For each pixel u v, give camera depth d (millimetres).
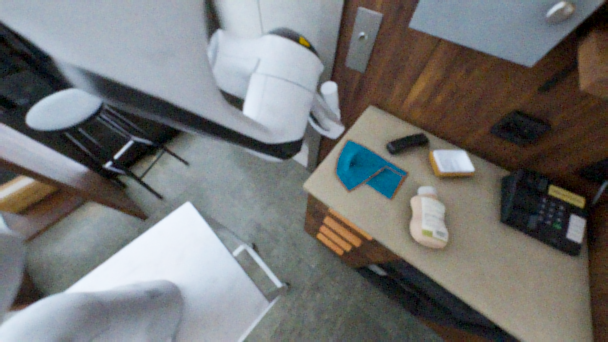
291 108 248
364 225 574
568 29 374
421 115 753
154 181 1591
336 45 755
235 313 438
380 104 829
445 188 651
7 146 823
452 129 718
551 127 549
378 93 799
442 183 660
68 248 1309
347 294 1235
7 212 990
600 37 352
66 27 74
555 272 528
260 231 1417
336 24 697
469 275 516
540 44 406
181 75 108
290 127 255
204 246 509
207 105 134
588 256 555
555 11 351
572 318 476
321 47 797
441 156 683
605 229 557
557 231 558
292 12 885
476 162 713
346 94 902
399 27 601
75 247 1314
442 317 869
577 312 483
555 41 392
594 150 528
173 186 1574
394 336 1136
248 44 247
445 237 513
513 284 509
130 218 1428
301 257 1337
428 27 496
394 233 566
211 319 431
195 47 107
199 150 1770
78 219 1410
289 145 261
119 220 1418
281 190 1594
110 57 86
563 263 541
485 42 453
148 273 472
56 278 1219
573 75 461
